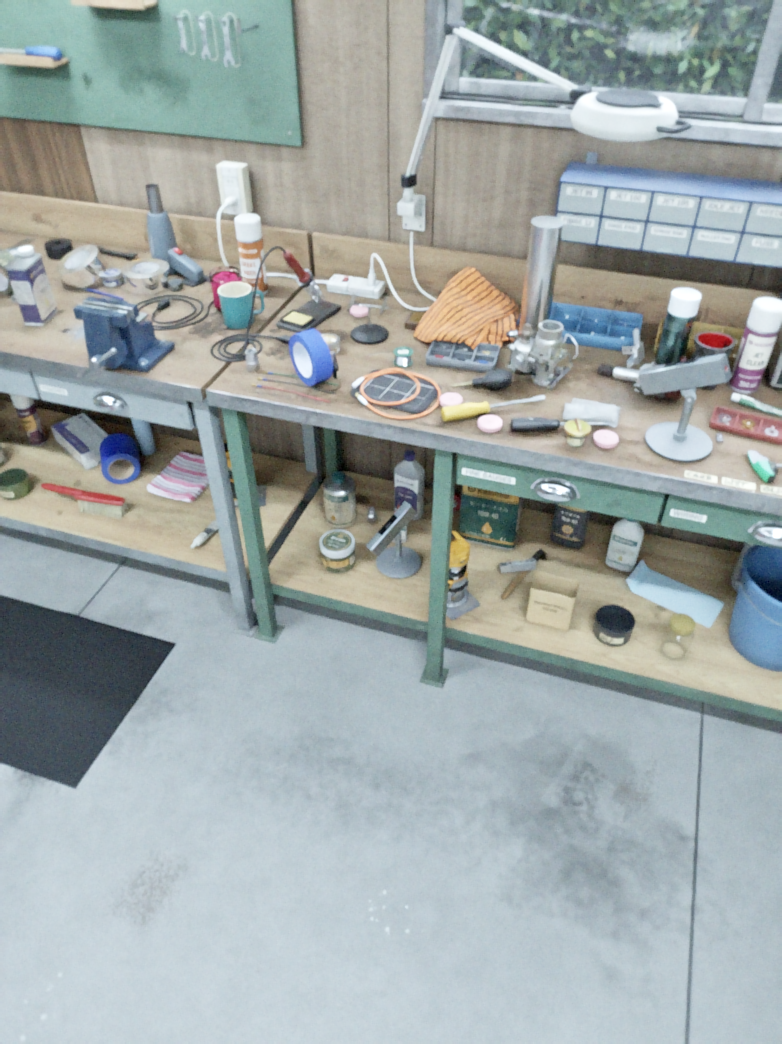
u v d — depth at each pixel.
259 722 2.147
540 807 1.958
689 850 1.874
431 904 1.782
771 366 1.772
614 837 1.899
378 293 2.106
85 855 1.870
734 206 1.659
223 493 2.025
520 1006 1.627
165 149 2.151
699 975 1.670
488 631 2.126
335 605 2.230
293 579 2.276
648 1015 1.614
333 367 1.784
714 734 2.114
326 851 1.875
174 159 2.161
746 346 1.697
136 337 1.833
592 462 1.567
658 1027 1.598
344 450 2.633
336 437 2.537
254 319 2.014
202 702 2.196
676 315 1.723
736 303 1.904
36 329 1.993
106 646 2.344
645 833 1.906
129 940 1.726
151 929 1.743
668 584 2.255
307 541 2.397
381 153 1.970
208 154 2.120
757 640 1.980
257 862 1.856
